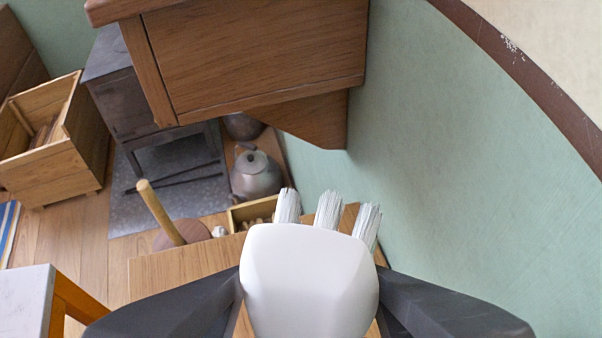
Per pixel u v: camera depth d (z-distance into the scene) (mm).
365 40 292
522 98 139
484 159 180
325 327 111
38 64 1597
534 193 145
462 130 194
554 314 140
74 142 1147
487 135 172
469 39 164
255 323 119
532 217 150
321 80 312
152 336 69
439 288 101
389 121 297
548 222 139
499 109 157
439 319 79
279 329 116
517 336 66
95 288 1095
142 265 397
